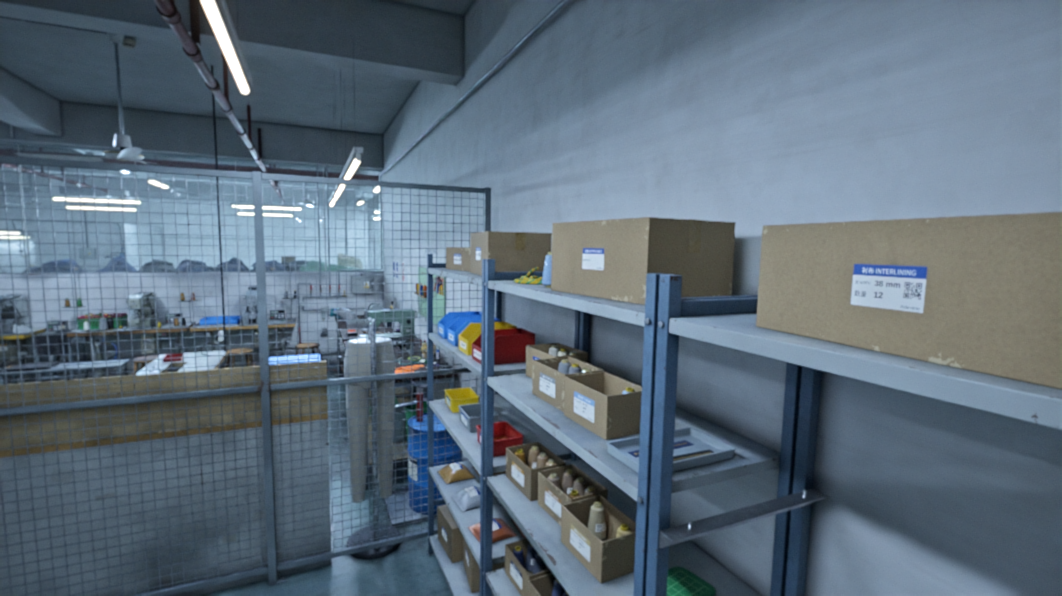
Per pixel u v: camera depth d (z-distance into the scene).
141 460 2.395
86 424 2.293
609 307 1.090
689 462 1.109
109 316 5.924
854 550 1.063
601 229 1.242
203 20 2.899
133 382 2.351
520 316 2.723
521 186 2.663
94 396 2.262
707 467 1.120
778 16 1.198
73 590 2.336
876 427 1.014
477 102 3.304
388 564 2.827
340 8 3.187
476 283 1.956
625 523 1.432
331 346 7.471
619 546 1.325
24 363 5.810
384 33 3.311
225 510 2.568
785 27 1.181
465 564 2.592
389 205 6.985
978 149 0.848
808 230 0.725
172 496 2.464
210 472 2.485
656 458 0.950
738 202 1.324
